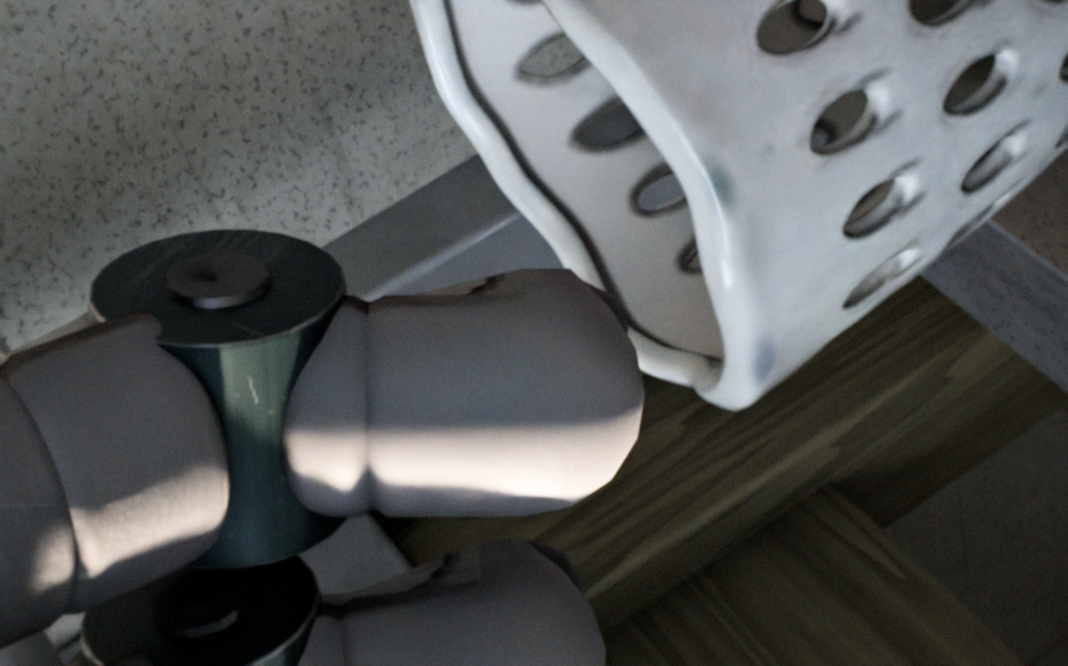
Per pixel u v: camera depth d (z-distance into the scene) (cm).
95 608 12.3
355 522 65.1
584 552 64.5
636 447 67.0
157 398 11.1
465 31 37.6
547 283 11.9
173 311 11.5
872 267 32.0
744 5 29.8
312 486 11.7
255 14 56.1
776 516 66.4
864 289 32.9
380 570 63.5
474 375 11.5
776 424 66.3
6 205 55.1
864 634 62.6
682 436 66.8
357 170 60.9
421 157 61.9
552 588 12.3
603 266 38.3
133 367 11.1
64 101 54.3
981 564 91.7
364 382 11.5
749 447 65.9
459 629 12.0
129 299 11.7
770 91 29.8
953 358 66.9
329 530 12.1
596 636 12.4
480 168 54.0
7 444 10.6
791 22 39.5
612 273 38.2
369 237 53.1
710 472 65.5
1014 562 93.2
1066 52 32.4
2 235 55.5
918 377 66.5
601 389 11.7
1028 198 44.4
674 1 29.6
